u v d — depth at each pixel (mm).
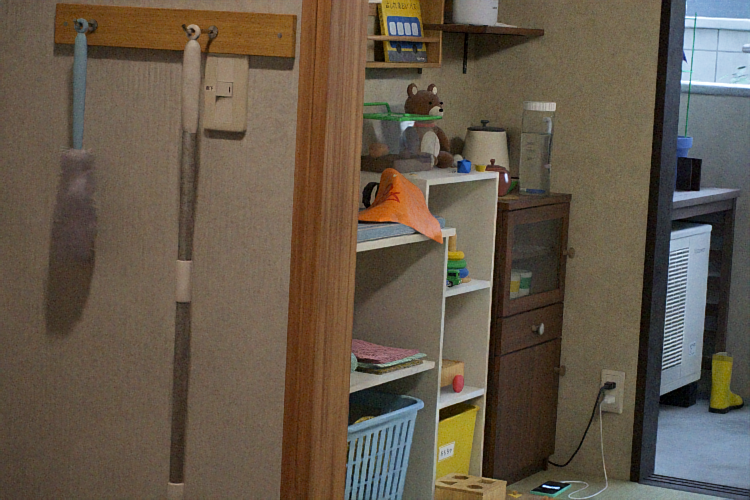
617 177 5359
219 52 2698
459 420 4971
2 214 2922
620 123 5342
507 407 5158
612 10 5326
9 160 2907
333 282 2699
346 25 2658
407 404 4643
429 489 4672
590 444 5464
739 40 8656
